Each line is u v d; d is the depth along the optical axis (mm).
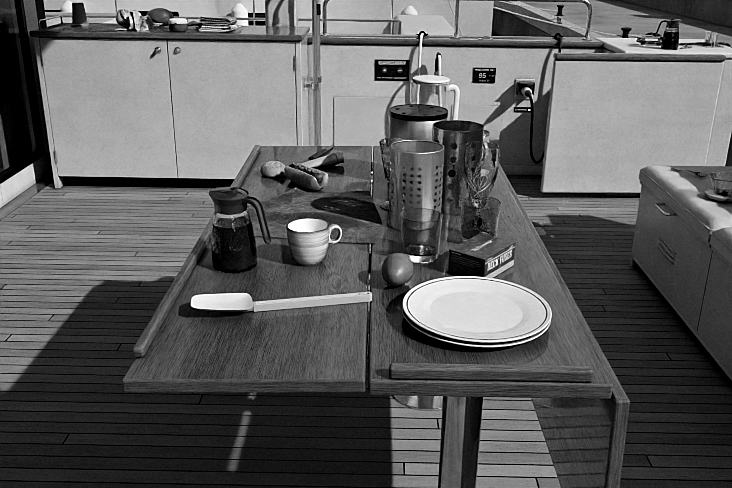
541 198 4300
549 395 1136
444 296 1359
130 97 4146
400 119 1956
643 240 3240
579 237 3736
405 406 2355
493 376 1125
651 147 4192
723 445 2193
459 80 4529
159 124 4198
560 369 1123
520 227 1746
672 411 2350
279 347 1222
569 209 4128
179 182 4381
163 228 3771
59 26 4233
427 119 1940
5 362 2564
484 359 1190
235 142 4231
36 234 3671
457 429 1449
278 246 1627
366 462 2099
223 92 4130
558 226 3877
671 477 2058
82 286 3131
